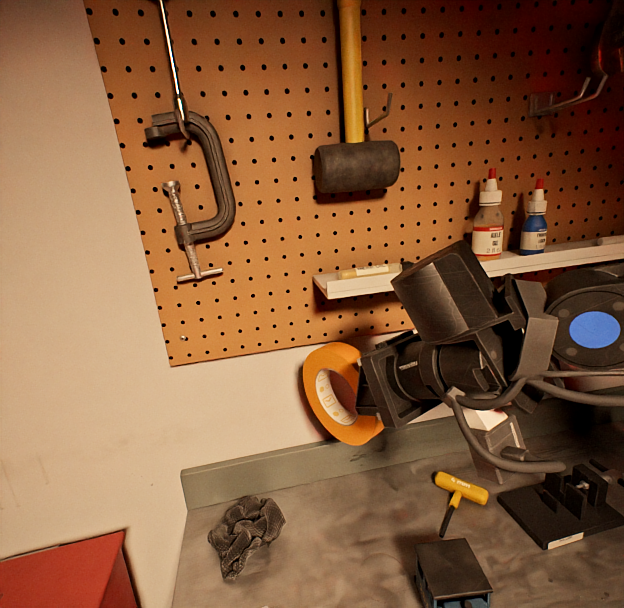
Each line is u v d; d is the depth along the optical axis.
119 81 0.441
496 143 0.548
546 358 0.265
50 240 0.494
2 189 0.469
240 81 0.464
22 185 0.471
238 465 0.624
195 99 0.460
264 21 0.451
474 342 0.296
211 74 0.456
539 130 0.555
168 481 0.630
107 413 0.575
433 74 0.504
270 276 0.540
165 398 0.586
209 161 0.463
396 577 0.503
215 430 0.619
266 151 0.491
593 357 0.262
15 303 0.508
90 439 0.582
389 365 0.376
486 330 0.288
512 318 0.268
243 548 0.527
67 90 0.453
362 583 0.499
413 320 0.310
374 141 0.475
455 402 0.307
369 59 0.484
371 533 0.563
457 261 0.274
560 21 0.517
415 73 0.500
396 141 0.520
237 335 0.556
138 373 0.567
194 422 0.608
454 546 0.465
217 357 0.560
